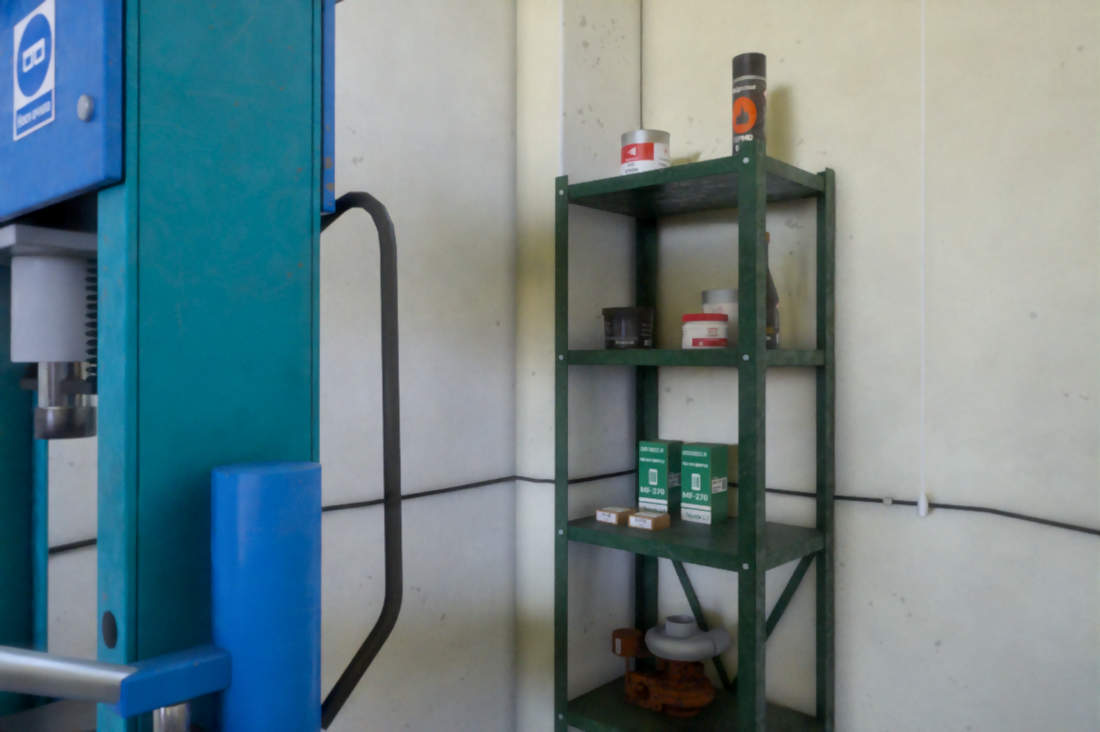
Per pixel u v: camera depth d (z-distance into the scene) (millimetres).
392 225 665
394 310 655
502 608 1828
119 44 547
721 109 1854
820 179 1628
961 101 1523
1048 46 1430
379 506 1583
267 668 537
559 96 1779
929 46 1560
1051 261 1426
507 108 1839
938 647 1547
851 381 1657
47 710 904
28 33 637
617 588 1922
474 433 1765
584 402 1833
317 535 567
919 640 1569
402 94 1624
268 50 626
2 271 1072
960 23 1524
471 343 1759
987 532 1492
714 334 1526
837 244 1677
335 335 1510
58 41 595
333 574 1507
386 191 1595
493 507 1807
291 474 545
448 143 1711
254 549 535
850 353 1659
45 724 869
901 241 1593
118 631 556
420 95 1657
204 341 589
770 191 1634
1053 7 1425
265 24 624
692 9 1905
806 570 1703
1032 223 1446
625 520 1734
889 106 1609
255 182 618
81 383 769
